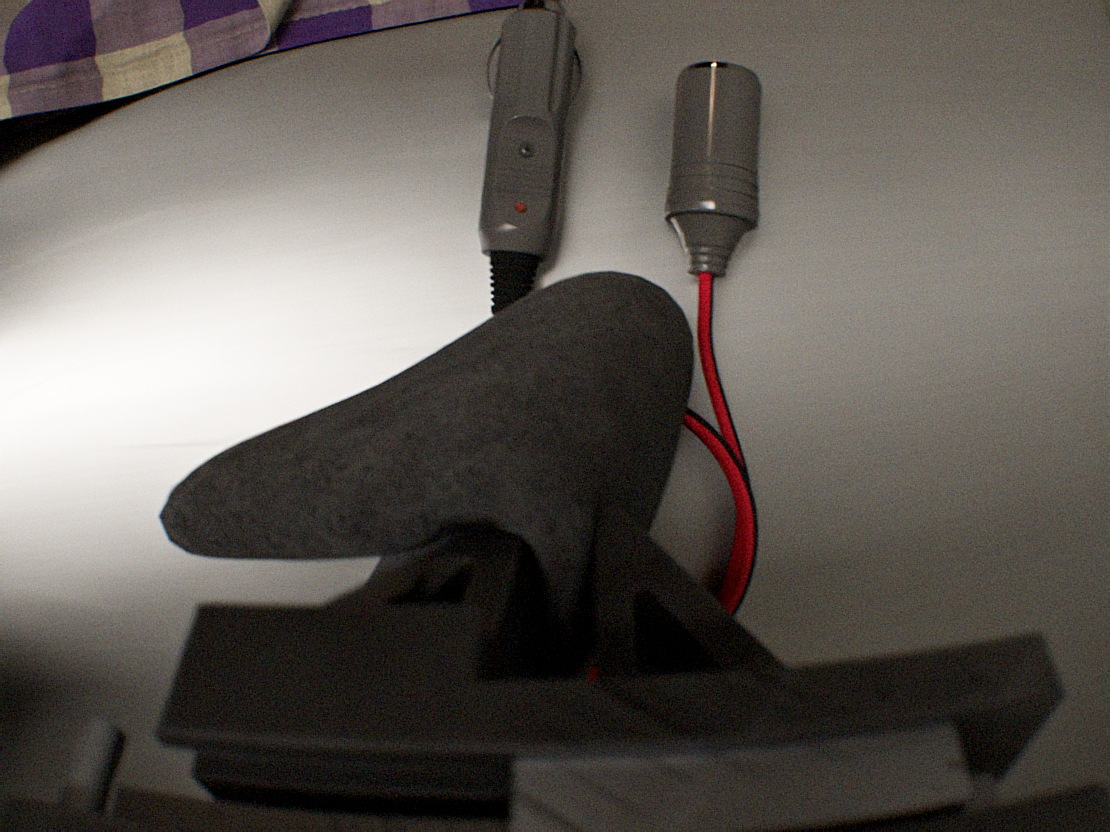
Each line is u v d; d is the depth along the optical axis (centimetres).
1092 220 23.9
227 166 20.9
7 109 18.2
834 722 6.5
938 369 23.1
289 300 21.1
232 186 20.9
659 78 22.2
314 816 7.0
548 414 12.8
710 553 22.2
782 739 6.5
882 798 6.0
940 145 23.2
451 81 21.6
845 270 22.7
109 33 19.9
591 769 6.7
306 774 7.6
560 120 20.1
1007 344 23.4
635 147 22.1
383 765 7.0
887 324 22.9
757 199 20.3
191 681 7.3
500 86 20.0
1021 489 23.4
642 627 11.6
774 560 22.4
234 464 13.6
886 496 22.8
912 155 23.1
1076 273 23.7
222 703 7.1
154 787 20.5
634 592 11.0
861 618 22.7
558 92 20.0
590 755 6.7
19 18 19.0
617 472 13.4
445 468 11.5
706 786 6.4
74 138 20.4
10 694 20.0
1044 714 6.5
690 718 6.7
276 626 7.8
